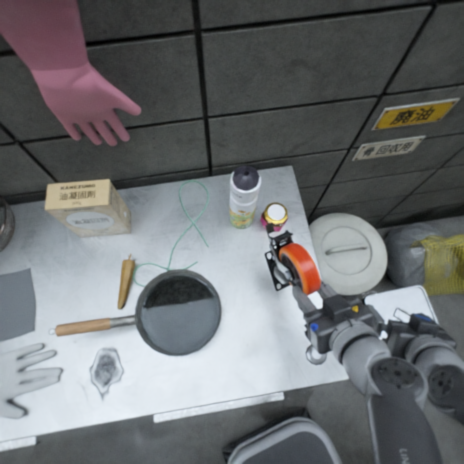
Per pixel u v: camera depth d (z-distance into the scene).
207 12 0.485
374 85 0.686
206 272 0.788
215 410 0.732
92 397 0.693
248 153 0.850
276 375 0.707
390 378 0.377
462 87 0.739
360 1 0.507
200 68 0.591
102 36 0.494
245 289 0.774
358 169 1.030
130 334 0.738
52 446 1.351
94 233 0.800
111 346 0.729
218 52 0.552
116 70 0.553
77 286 0.777
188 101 0.646
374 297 1.221
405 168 1.077
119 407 0.686
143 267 0.793
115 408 0.686
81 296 0.768
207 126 0.743
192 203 0.852
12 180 0.796
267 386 0.700
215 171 0.908
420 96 0.744
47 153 0.723
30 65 0.443
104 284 0.778
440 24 0.572
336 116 0.763
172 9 0.473
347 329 0.457
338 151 0.914
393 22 0.552
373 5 0.517
